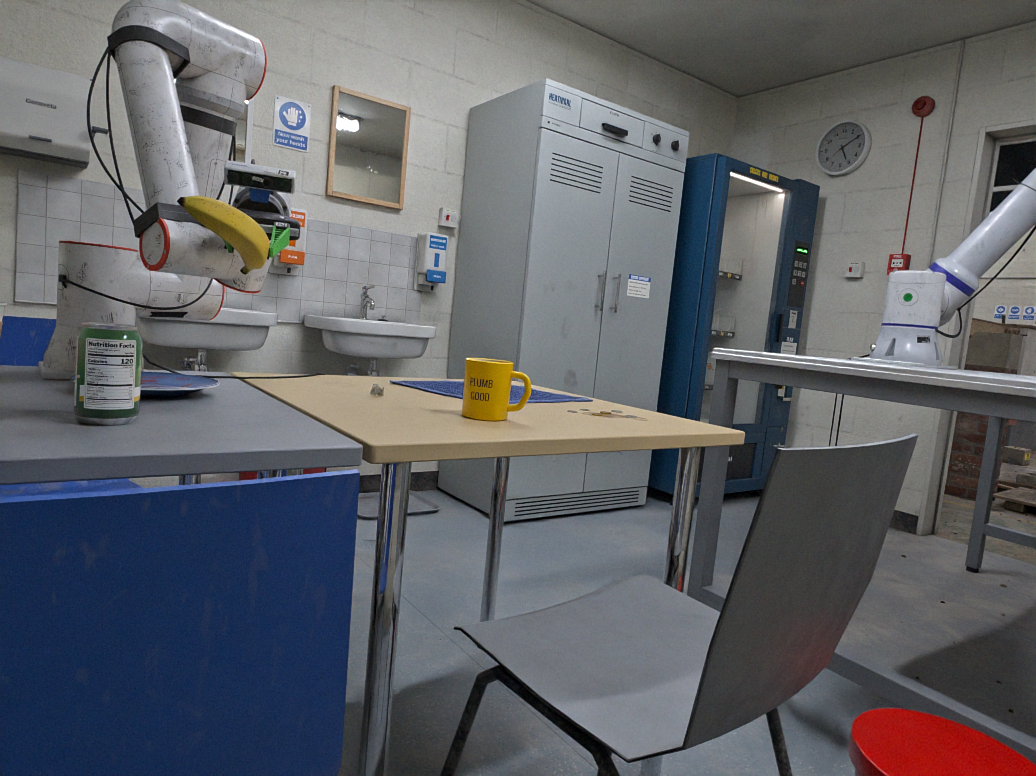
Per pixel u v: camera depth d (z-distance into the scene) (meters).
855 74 3.691
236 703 0.359
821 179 3.840
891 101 3.530
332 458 0.756
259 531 0.337
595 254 2.965
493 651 0.861
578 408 1.339
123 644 0.313
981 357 4.354
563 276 2.875
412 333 2.725
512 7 3.253
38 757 0.306
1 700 0.290
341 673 0.398
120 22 1.005
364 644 1.750
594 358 3.046
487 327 3.000
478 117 3.103
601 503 3.205
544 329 2.853
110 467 0.628
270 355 2.799
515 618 0.974
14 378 1.028
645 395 3.279
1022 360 6.907
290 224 0.903
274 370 2.817
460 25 3.105
